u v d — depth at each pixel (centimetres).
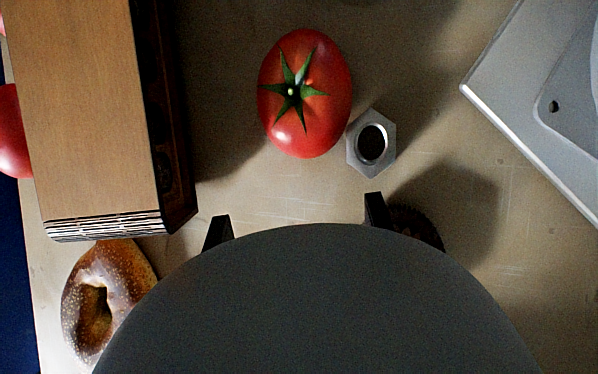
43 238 29.9
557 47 16.1
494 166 18.8
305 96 16.8
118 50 15.9
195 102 23.6
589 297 18.3
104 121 16.7
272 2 21.0
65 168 17.9
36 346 41.0
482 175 19.0
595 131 15.8
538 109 16.3
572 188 16.8
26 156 23.7
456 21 18.3
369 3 19.4
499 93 17.1
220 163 23.7
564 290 18.6
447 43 18.5
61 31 16.7
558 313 18.9
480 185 19.1
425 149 19.7
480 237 19.5
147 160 16.3
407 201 20.4
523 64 16.6
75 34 16.5
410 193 20.3
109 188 17.3
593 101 15.6
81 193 17.9
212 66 22.8
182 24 23.0
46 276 30.6
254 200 23.4
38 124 18.0
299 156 18.4
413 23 18.9
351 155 19.4
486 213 19.2
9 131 22.8
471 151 19.0
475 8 17.9
